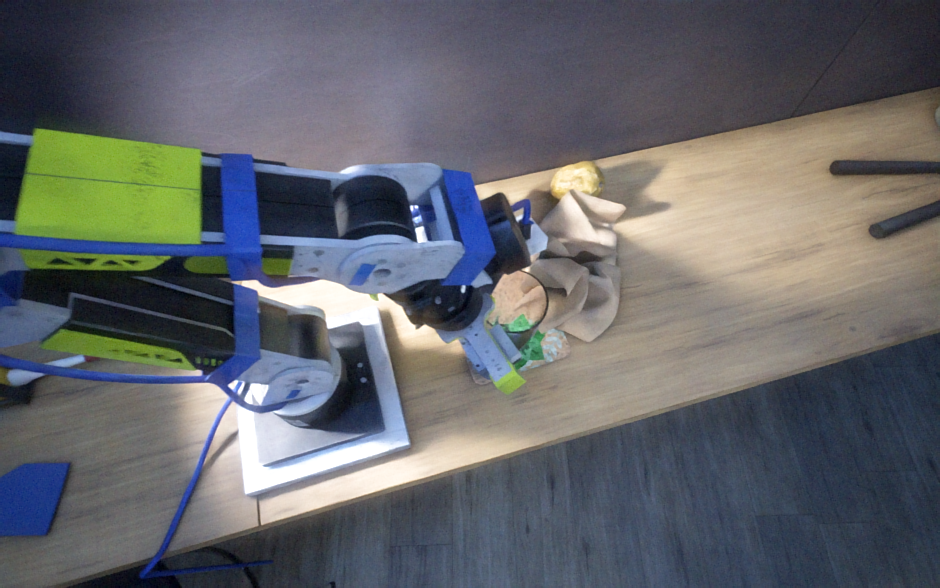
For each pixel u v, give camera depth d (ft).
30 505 1.782
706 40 2.080
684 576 4.766
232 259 0.858
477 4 1.661
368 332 2.063
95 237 0.770
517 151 2.370
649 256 2.318
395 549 4.840
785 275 2.281
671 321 2.168
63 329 0.967
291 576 4.725
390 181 1.078
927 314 2.199
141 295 1.113
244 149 1.922
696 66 2.198
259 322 1.373
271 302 1.430
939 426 5.450
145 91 1.612
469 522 4.956
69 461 1.874
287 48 1.615
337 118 1.914
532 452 5.271
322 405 1.684
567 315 2.015
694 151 2.616
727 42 2.123
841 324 2.172
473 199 1.148
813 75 2.478
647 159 2.587
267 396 1.550
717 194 2.488
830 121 2.727
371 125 1.990
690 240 2.361
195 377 1.270
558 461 5.232
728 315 2.185
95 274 0.841
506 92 2.031
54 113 1.593
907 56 2.551
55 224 0.755
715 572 4.785
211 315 1.249
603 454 5.270
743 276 2.276
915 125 2.722
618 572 4.774
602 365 2.073
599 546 4.874
